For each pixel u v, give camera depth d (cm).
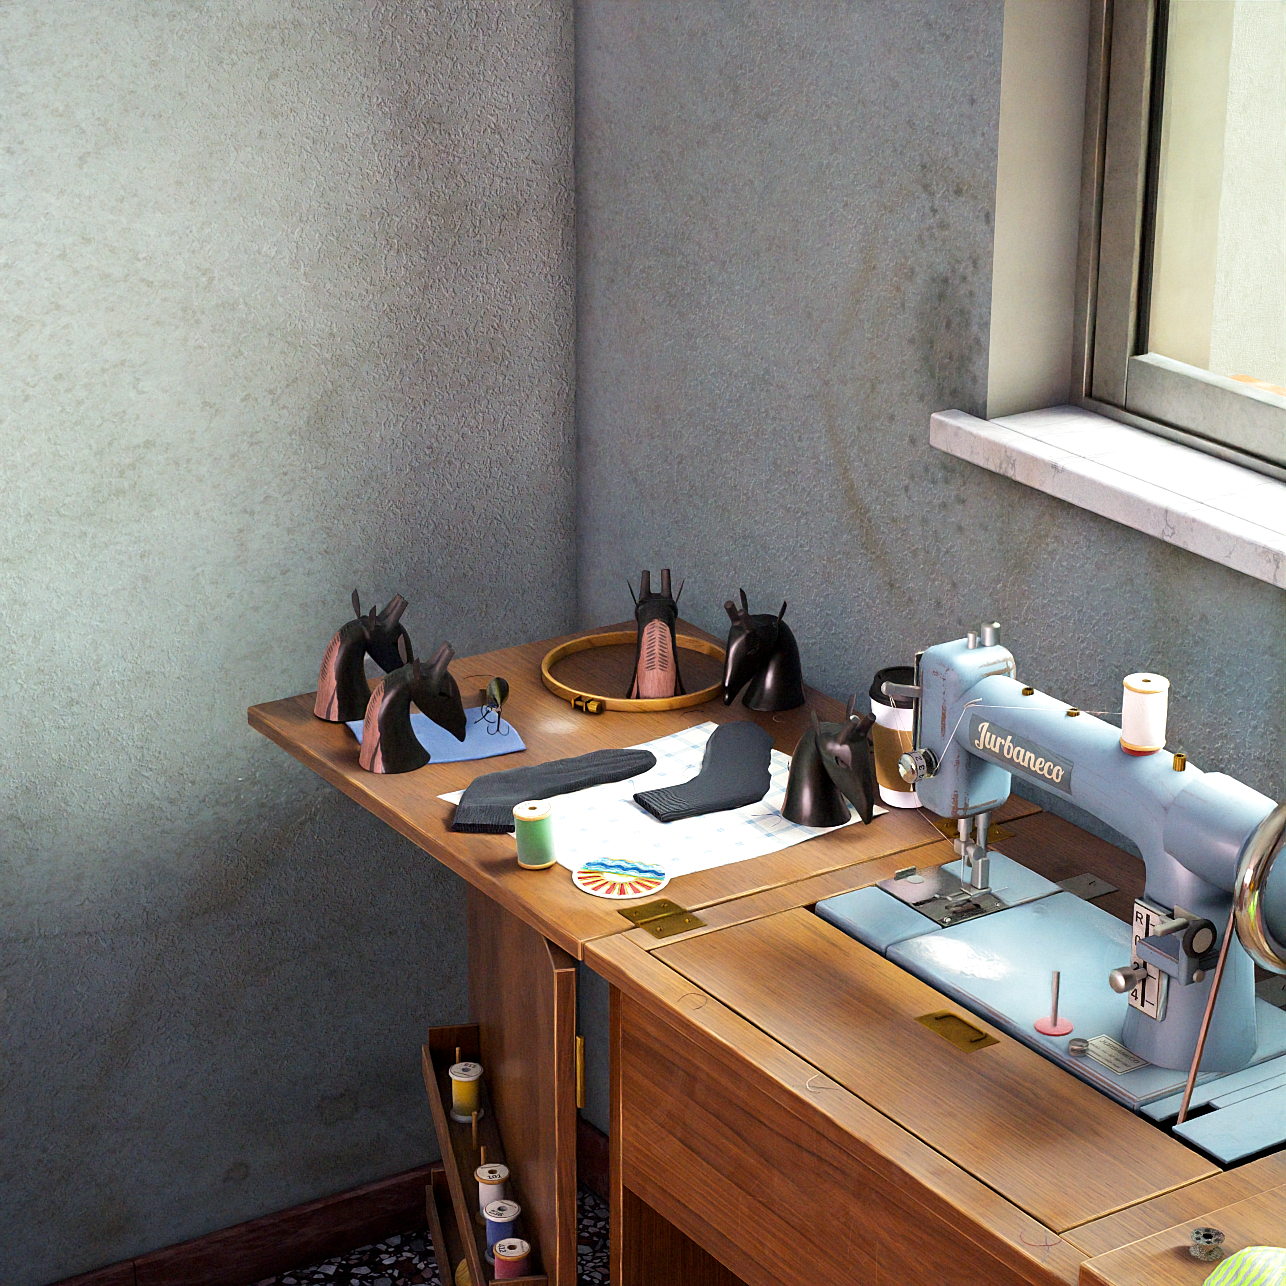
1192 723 246.7
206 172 286.7
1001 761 224.1
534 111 304.1
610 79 300.0
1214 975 205.1
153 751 302.4
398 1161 334.7
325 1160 329.2
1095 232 259.2
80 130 278.6
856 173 269.8
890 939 231.4
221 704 305.0
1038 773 220.2
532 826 242.5
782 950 231.0
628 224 302.4
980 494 263.9
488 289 307.4
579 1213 340.5
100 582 293.6
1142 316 258.4
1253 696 240.1
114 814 302.1
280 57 287.3
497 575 318.4
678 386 300.5
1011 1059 215.5
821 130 272.9
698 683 281.4
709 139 287.8
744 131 282.8
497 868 244.5
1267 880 198.9
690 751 266.5
